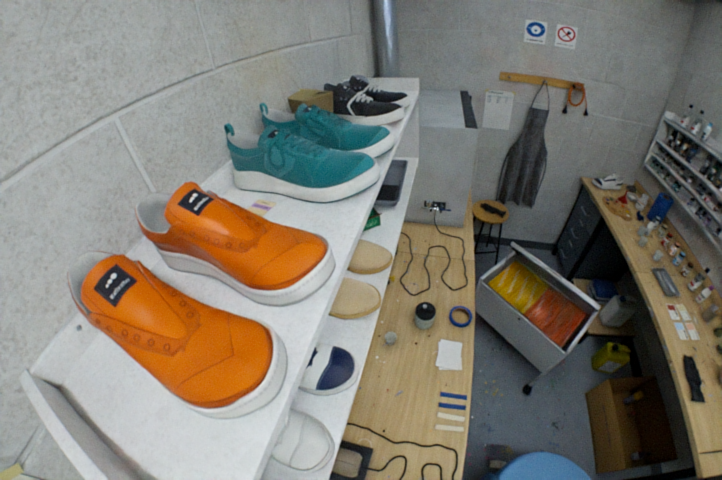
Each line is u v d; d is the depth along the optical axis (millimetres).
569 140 1747
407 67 1789
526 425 1360
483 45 1535
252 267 276
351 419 837
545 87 1573
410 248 1445
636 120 1435
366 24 1207
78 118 224
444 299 1187
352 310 592
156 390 215
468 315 1103
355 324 595
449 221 1533
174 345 194
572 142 1747
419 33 1604
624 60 1229
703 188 947
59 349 209
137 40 270
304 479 357
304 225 400
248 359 187
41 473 150
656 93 1251
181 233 272
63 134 211
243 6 447
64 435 128
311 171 423
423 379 925
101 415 186
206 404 178
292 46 655
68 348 221
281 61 622
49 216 209
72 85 206
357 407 869
